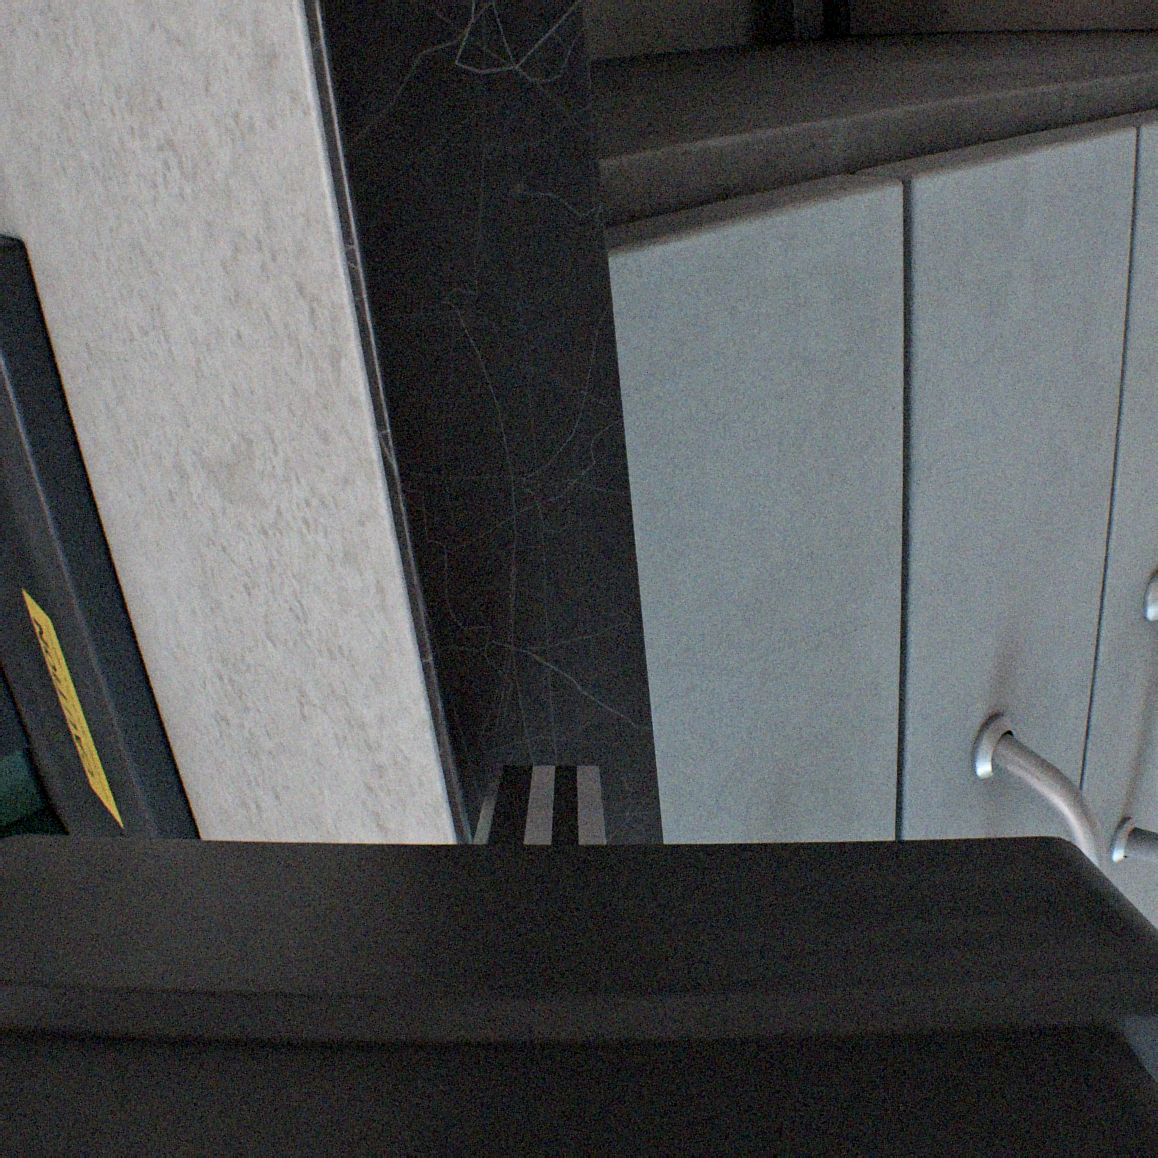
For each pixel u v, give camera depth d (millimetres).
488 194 135
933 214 253
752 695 250
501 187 136
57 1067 63
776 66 522
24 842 86
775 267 219
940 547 292
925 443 274
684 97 358
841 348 241
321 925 76
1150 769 475
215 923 76
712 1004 70
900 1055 68
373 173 123
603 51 897
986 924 79
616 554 166
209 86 138
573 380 151
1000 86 320
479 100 130
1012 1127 61
